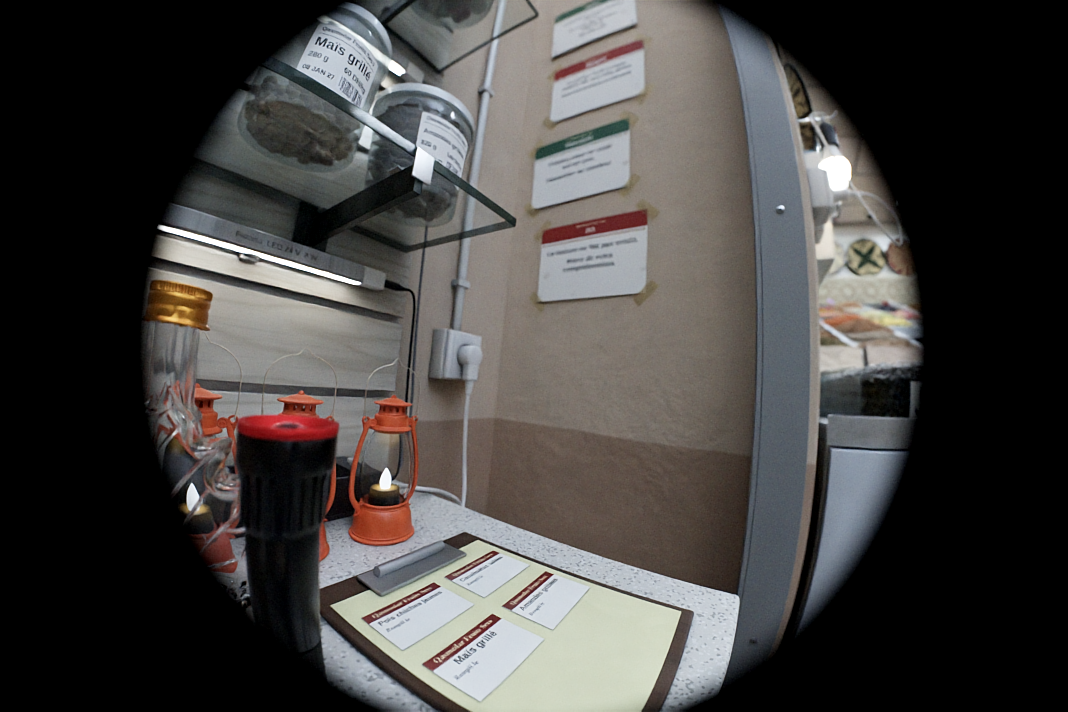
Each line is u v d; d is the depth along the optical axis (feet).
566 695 0.430
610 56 2.122
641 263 1.836
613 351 1.869
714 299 1.614
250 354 1.067
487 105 2.050
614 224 1.955
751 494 1.151
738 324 1.541
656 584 0.790
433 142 1.078
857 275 10.440
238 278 1.054
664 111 1.877
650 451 1.691
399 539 0.902
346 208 1.053
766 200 1.243
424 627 0.557
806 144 2.864
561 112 2.288
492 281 2.232
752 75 1.303
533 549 0.949
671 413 1.659
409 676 0.438
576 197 2.125
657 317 1.759
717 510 1.482
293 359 1.189
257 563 0.344
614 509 1.749
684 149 1.786
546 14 2.554
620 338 1.856
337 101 0.664
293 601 0.355
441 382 1.880
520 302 2.275
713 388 1.567
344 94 0.775
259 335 1.090
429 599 0.643
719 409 1.541
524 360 2.194
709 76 1.744
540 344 2.143
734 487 1.458
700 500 1.529
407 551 0.860
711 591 0.754
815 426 1.314
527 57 2.527
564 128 2.272
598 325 1.940
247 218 1.038
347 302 1.364
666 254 1.775
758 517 1.126
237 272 1.024
